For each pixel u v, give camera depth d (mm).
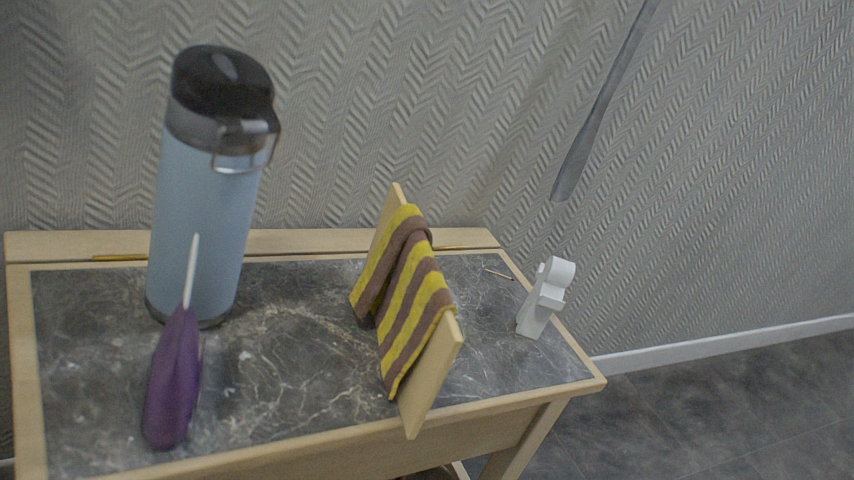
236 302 677
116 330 597
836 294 1979
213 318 625
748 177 1281
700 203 1261
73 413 520
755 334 1855
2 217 650
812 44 1094
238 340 639
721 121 1116
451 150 870
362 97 753
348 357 672
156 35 607
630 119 1001
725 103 1088
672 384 1637
